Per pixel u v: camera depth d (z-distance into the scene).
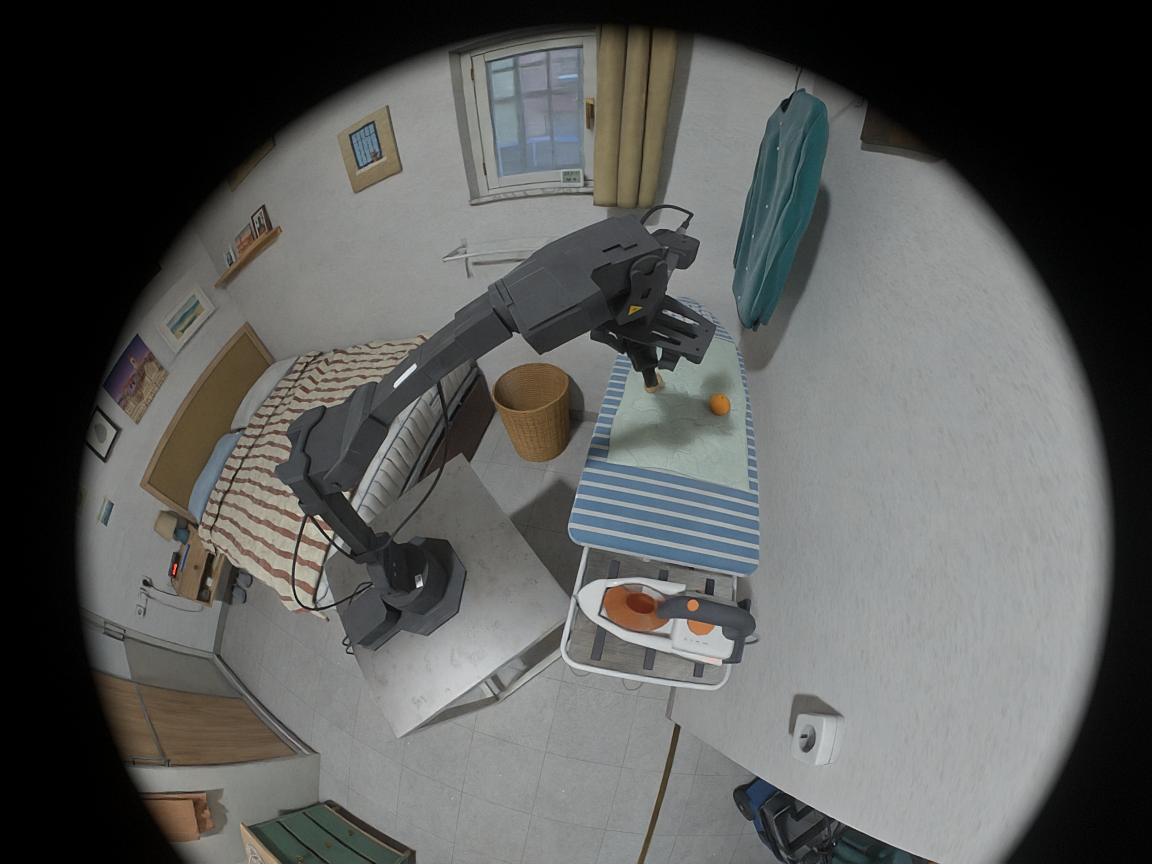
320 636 1.284
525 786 1.083
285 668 1.191
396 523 0.646
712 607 0.367
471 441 1.604
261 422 1.048
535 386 1.519
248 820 0.385
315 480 0.202
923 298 0.163
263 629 1.263
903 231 0.133
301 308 0.952
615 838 0.987
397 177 0.440
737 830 0.969
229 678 1.025
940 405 0.189
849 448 0.393
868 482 0.343
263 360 1.183
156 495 0.544
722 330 0.808
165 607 0.650
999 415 0.103
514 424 1.353
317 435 0.209
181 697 0.458
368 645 0.530
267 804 0.548
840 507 0.413
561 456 1.668
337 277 0.835
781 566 0.594
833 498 0.435
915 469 0.245
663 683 0.467
